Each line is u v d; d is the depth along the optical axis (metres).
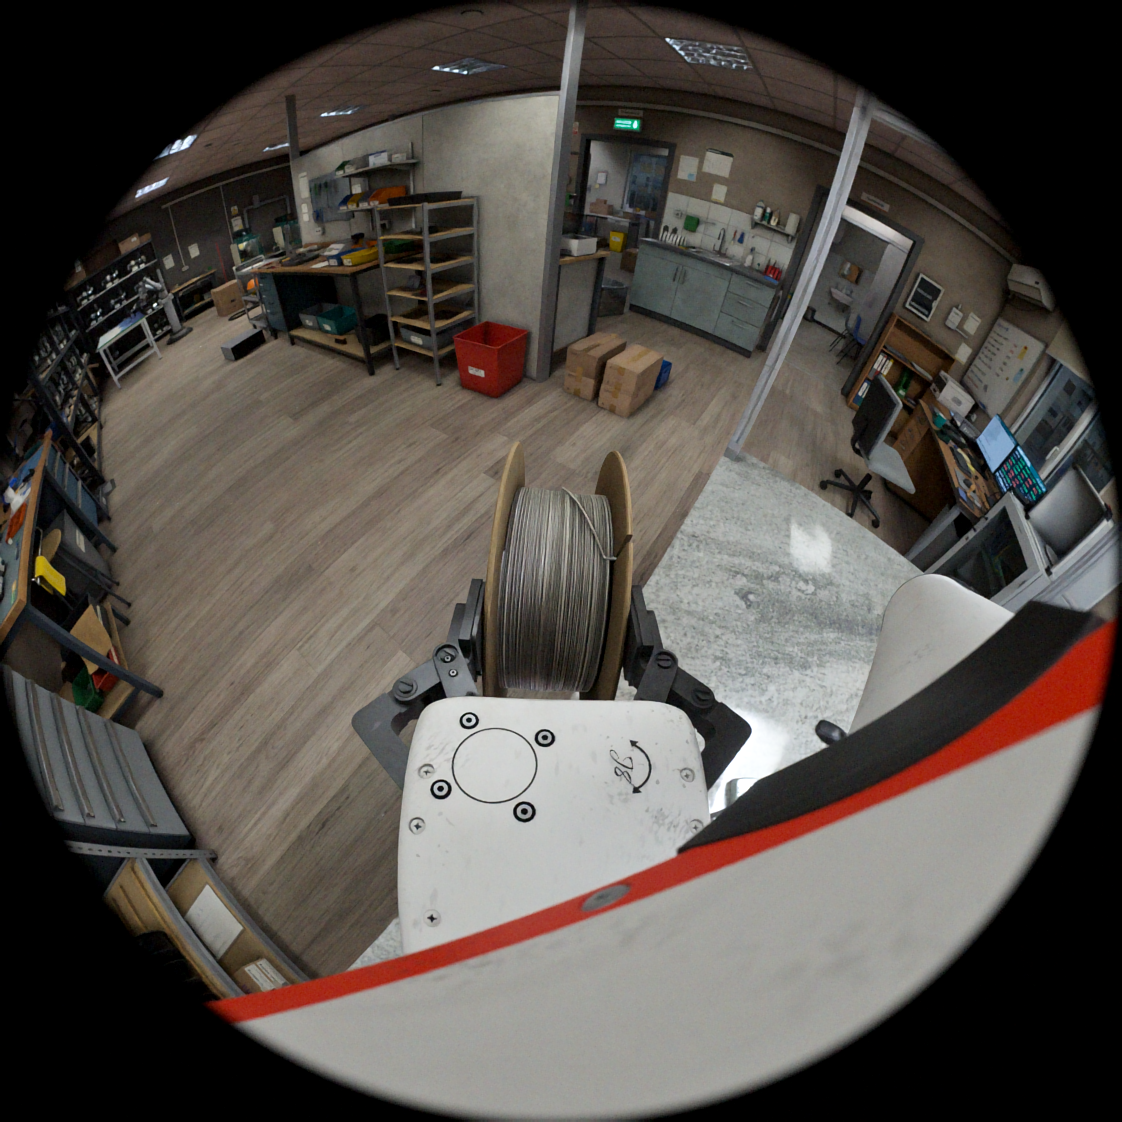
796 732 0.601
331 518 1.772
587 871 0.080
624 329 3.417
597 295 2.547
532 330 2.315
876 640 0.726
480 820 0.091
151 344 3.626
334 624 1.457
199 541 1.607
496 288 2.196
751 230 2.735
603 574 0.204
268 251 5.061
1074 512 0.639
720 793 0.539
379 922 0.834
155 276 3.248
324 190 2.038
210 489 1.831
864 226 2.910
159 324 3.940
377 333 2.501
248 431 2.168
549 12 0.667
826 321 5.236
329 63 0.879
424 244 1.670
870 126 0.967
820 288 4.866
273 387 2.517
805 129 1.545
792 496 0.980
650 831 0.090
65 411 1.356
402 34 0.755
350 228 2.311
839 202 0.424
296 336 2.838
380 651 1.418
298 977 0.561
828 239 0.503
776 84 1.037
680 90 1.792
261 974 0.483
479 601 0.172
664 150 4.378
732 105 1.709
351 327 2.759
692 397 2.723
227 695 1.198
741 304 3.035
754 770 0.561
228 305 3.890
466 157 1.492
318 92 1.369
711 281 3.036
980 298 1.577
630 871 0.081
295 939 0.711
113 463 1.951
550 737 0.114
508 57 1.389
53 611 1.005
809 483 2.290
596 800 0.098
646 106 2.091
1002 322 1.468
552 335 2.395
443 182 1.692
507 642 0.205
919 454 2.058
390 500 1.867
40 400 0.908
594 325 2.777
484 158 1.465
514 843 0.086
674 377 2.888
